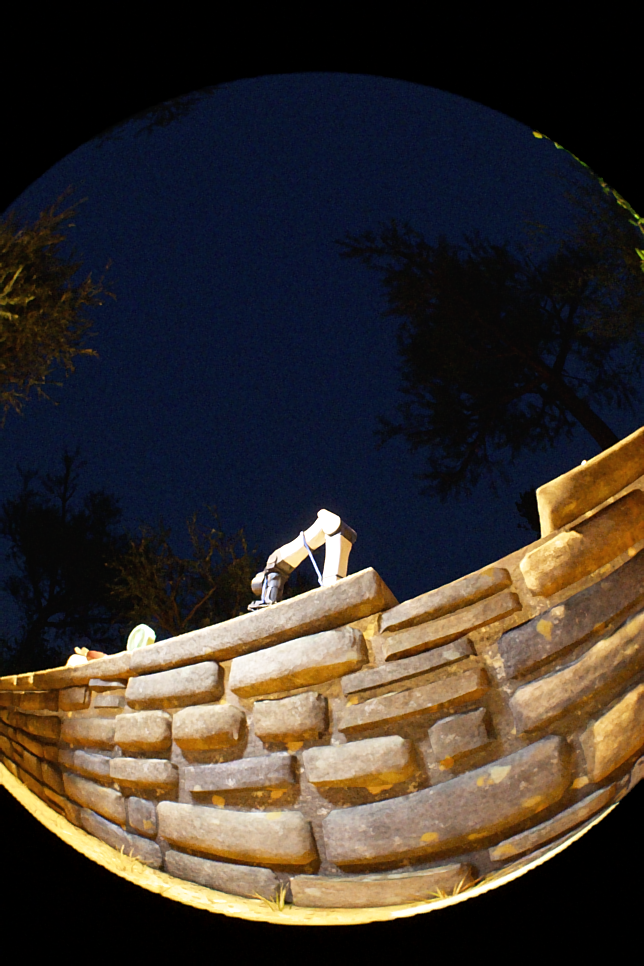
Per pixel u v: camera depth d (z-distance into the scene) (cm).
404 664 57.2
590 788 24.7
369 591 68.4
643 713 25.8
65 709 90.7
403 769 43.4
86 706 88.0
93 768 65.3
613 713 30.2
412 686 56.5
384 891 24.9
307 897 26.9
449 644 55.9
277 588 123.3
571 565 51.9
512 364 956.8
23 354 285.6
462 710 49.1
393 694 54.9
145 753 68.4
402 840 33.8
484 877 20.1
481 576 61.2
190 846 43.2
